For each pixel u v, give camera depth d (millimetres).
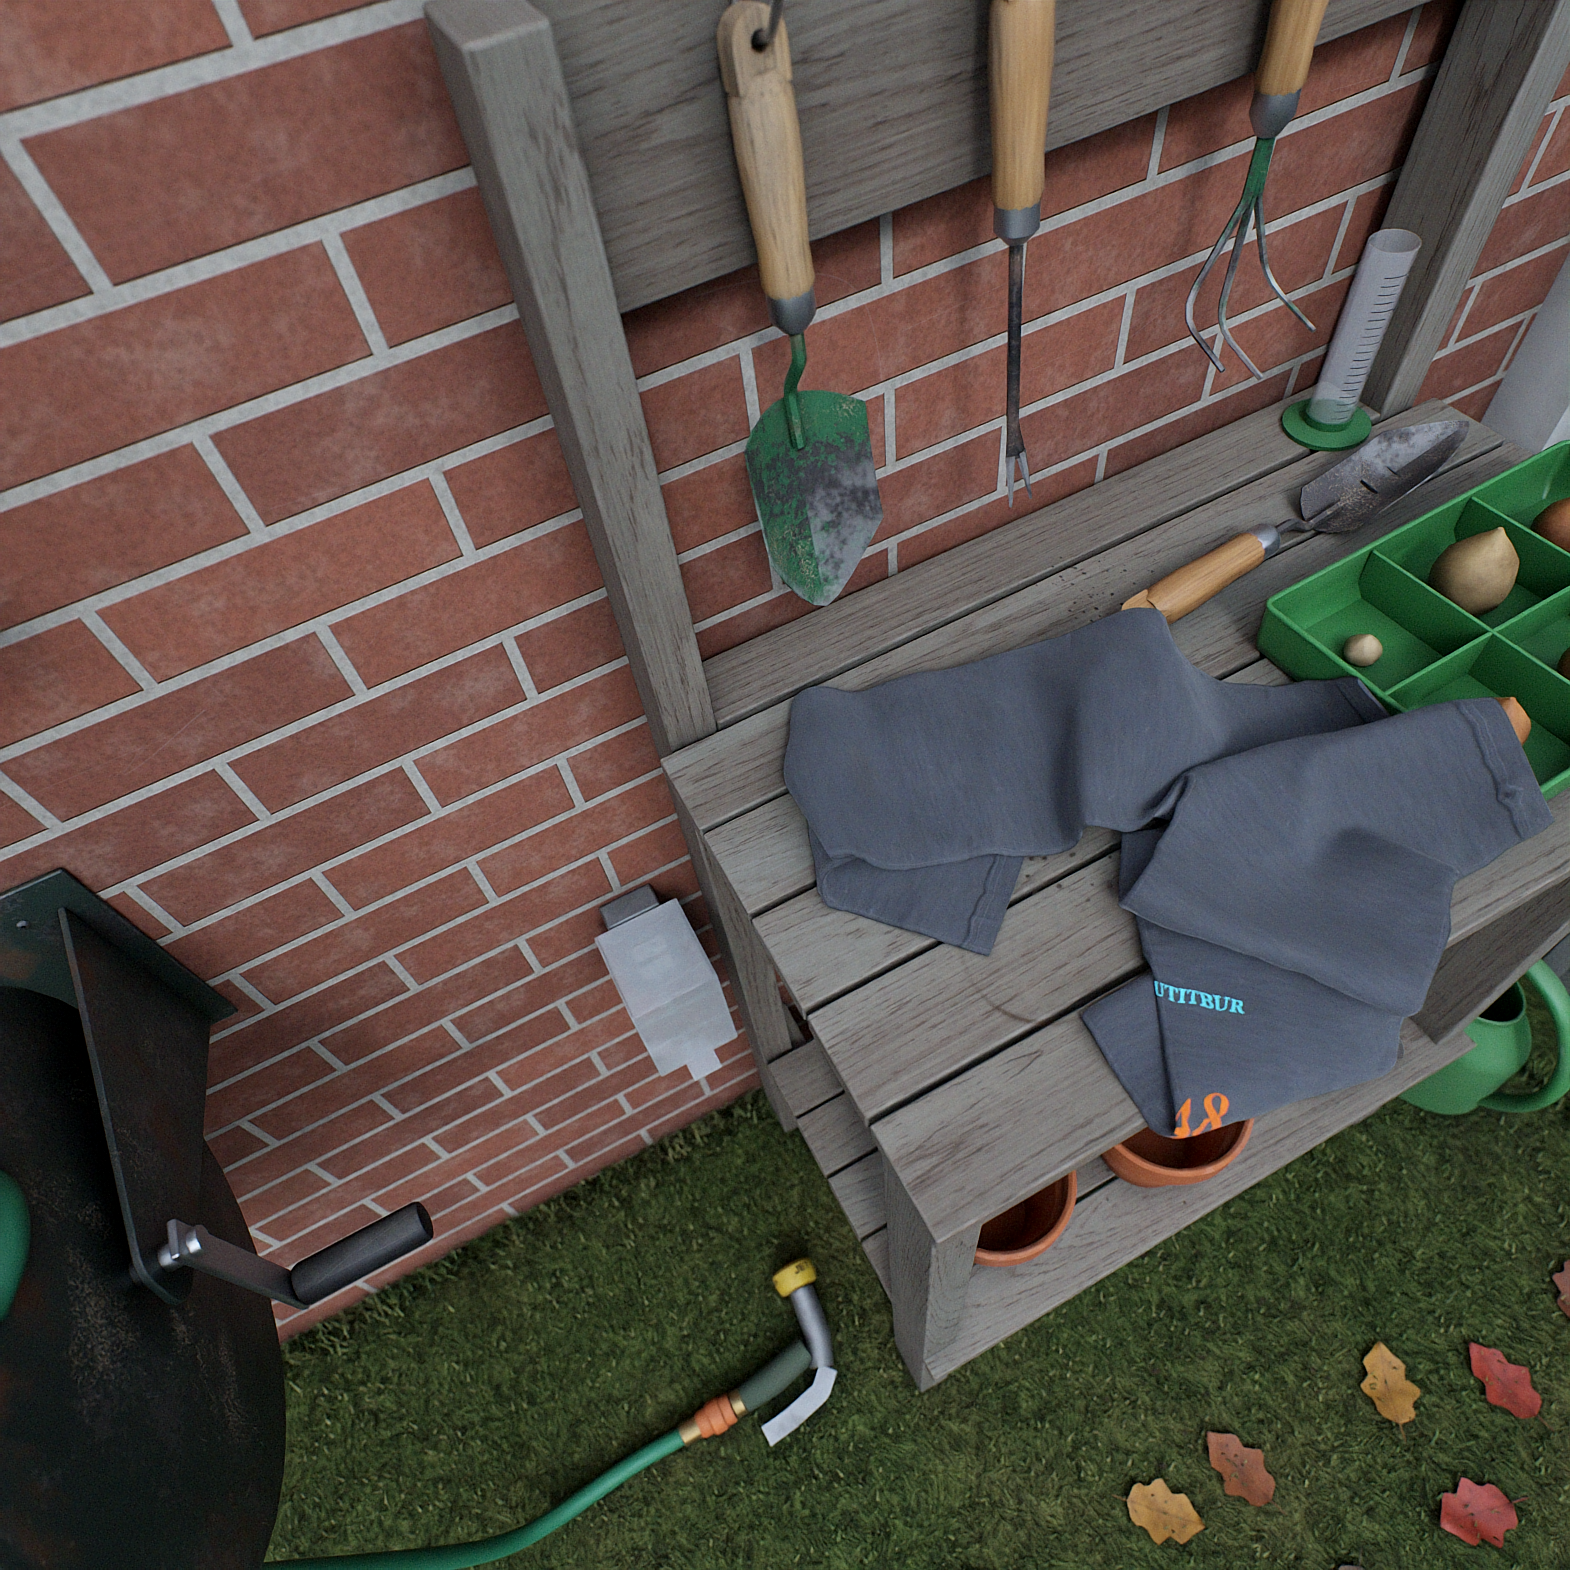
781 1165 1414
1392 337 821
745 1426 1241
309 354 521
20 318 458
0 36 395
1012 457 666
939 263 652
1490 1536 1100
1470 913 598
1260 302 809
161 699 619
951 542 844
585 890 952
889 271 639
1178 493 833
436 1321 1351
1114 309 745
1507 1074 1240
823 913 650
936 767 679
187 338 492
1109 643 661
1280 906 594
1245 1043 562
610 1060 1212
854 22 488
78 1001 659
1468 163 717
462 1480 1241
